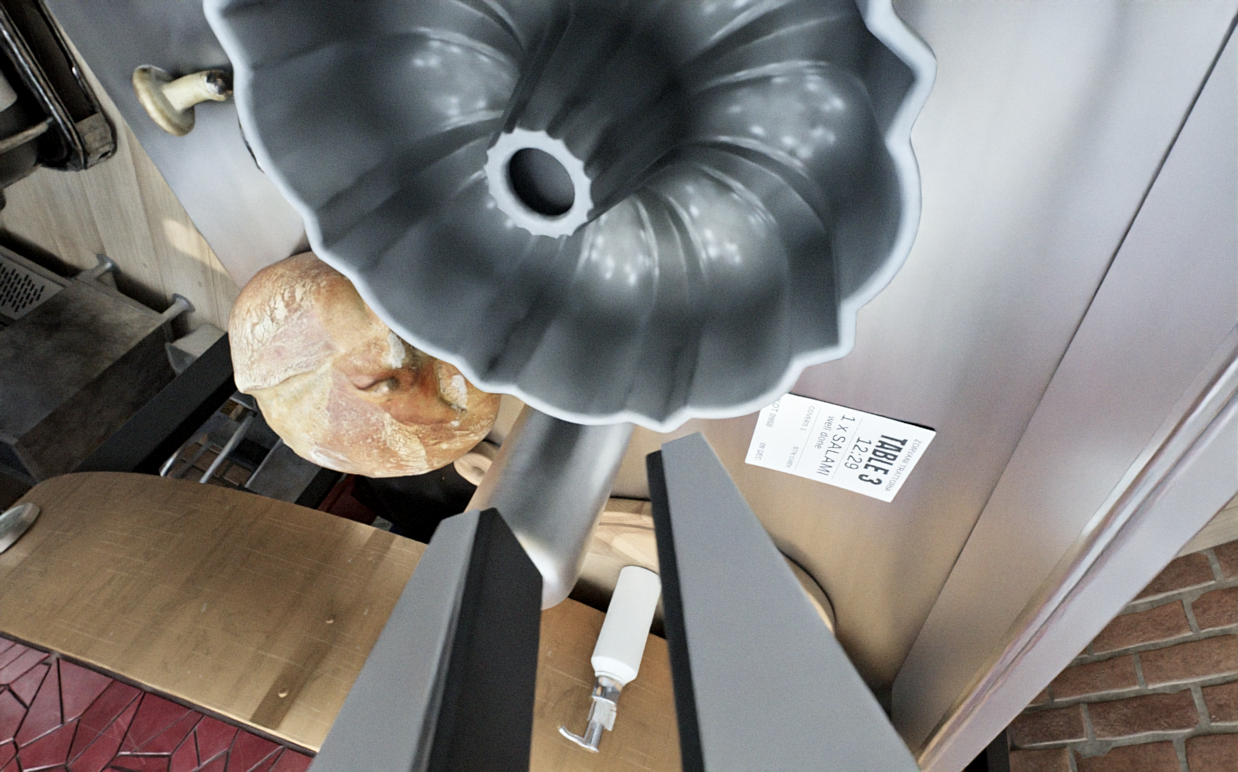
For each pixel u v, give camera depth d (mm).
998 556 375
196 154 409
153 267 2054
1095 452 270
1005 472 384
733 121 277
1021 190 272
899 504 443
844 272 231
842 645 620
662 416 304
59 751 509
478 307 333
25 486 2372
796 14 243
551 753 528
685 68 256
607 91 229
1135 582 255
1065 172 261
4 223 2140
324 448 428
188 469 2680
